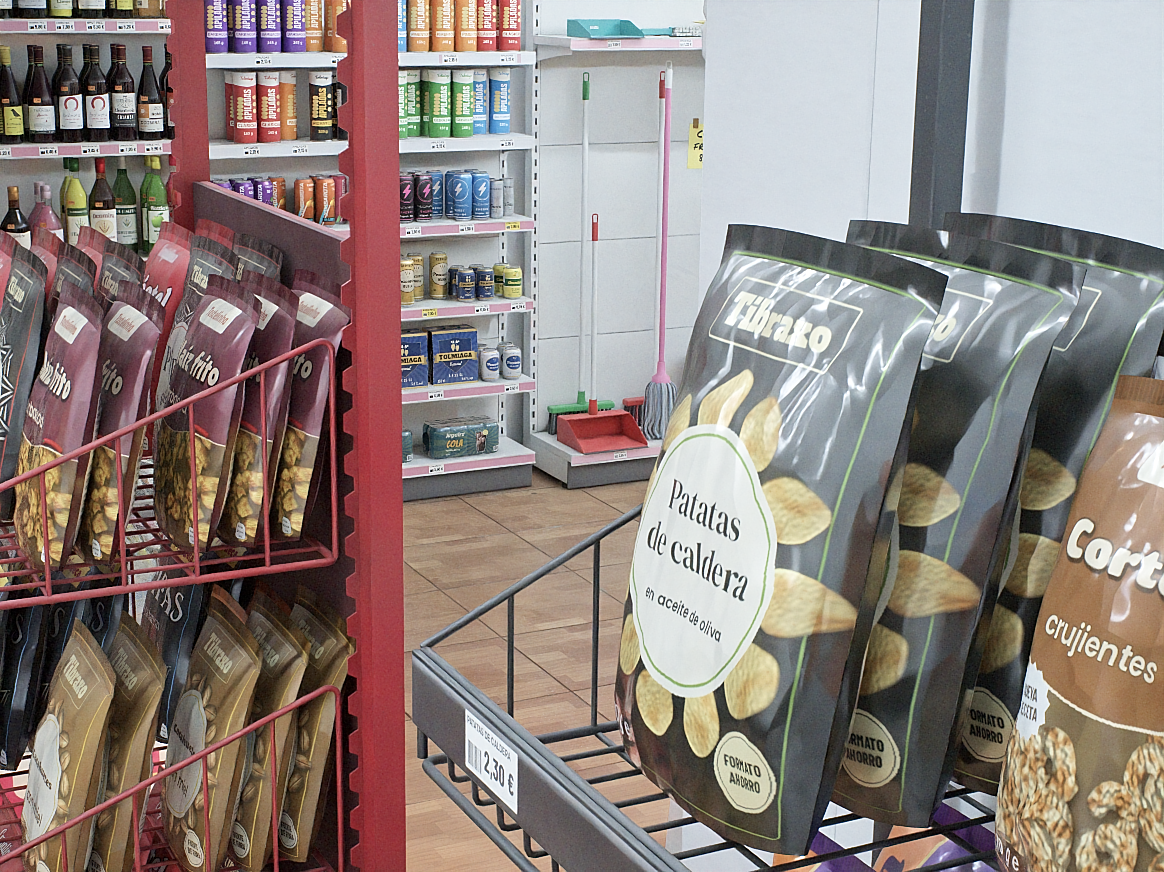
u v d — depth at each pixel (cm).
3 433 134.2
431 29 632.1
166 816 139.8
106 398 125.0
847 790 87.6
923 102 102.7
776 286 87.4
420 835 404.1
